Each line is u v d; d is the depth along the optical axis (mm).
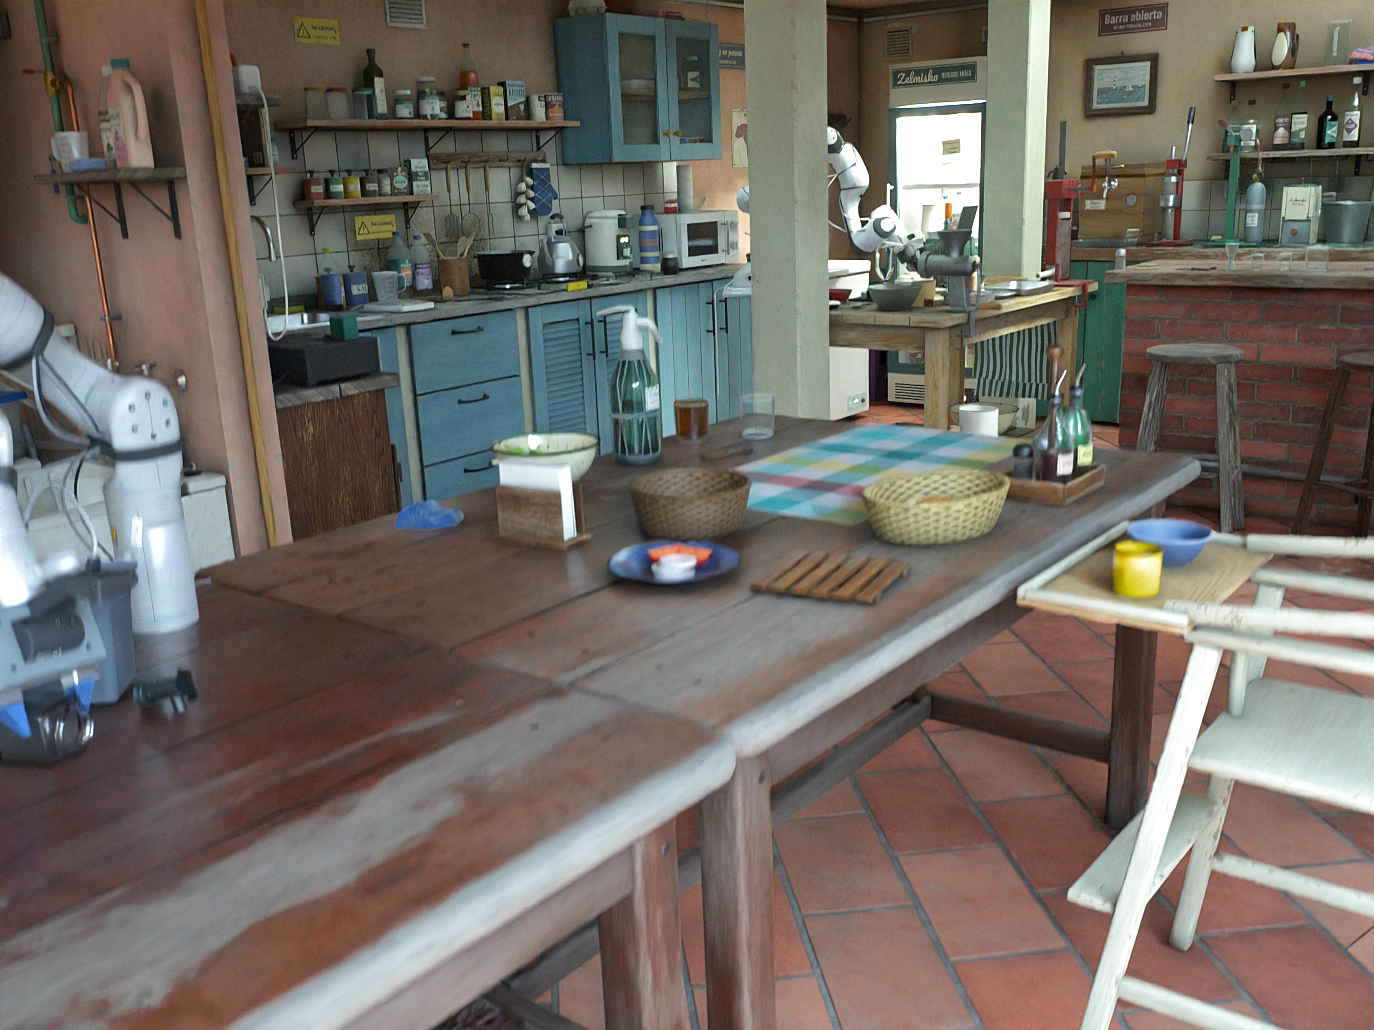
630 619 1699
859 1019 2088
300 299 4836
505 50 5473
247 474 3147
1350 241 6049
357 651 1578
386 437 3477
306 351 3253
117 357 3314
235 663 1554
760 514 2187
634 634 1643
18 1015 901
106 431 1601
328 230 4901
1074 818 2693
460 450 4815
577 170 5901
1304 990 2114
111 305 3269
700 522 2022
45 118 3251
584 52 5587
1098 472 2257
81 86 3108
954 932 2312
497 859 1082
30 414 3708
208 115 2935
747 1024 1525
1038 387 5359
